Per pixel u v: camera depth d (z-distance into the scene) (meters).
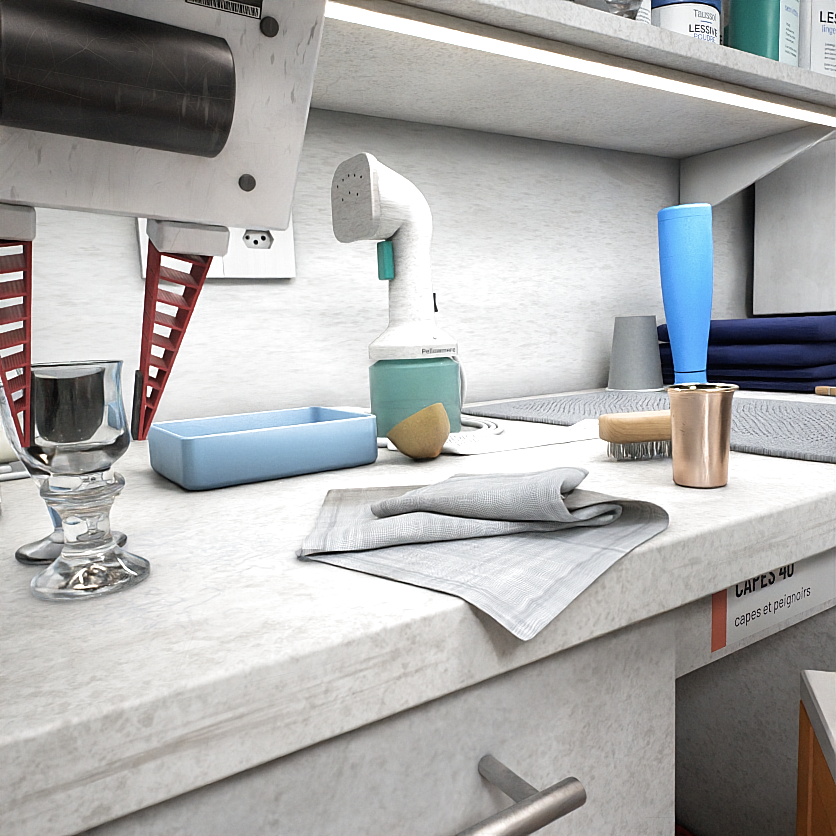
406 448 0.582
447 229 0.989
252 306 0.848
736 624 0.462
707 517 0.391
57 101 0.205
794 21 0.966
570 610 0.321
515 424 0.787
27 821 0.207
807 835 0.363
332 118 0.883
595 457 0.577
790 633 0.642
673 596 0.361
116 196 0.241
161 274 0.281
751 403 0.844
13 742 0.203
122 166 0.237
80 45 0.202
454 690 0.289
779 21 0.946
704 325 0.988
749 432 0.640
